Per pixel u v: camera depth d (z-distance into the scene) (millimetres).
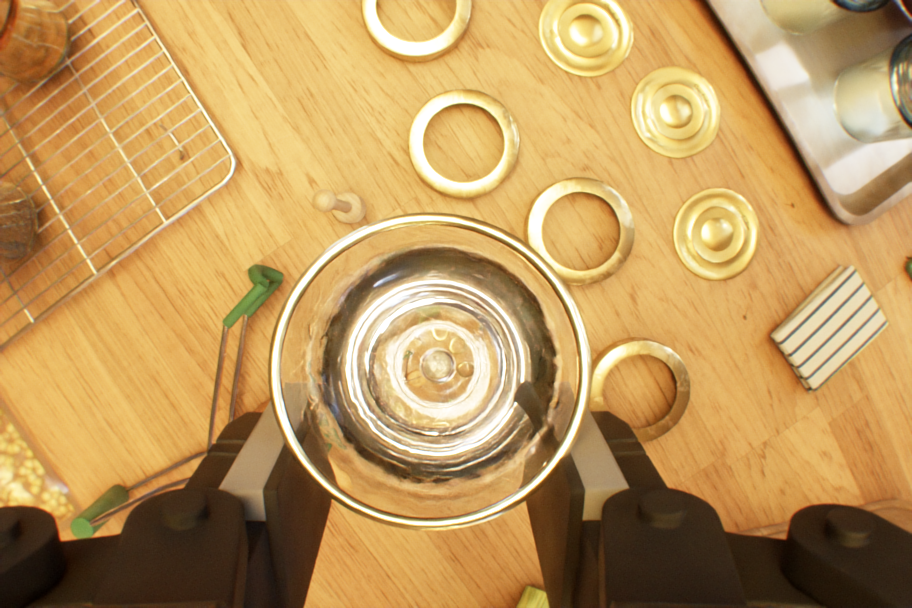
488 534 484
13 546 58
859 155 457
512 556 486
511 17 446
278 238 459
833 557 57
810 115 454
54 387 468
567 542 75
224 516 66
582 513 74
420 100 451
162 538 62
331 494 81
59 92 446
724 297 468
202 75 447
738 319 470
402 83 450
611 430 98
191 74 446
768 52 449
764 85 429
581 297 466
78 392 469
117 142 435
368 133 453
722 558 58
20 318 462
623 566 58
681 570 57
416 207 459
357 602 488
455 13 445
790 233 464
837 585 55
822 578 57
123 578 55
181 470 476
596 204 460
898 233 465
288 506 79
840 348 458
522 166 457
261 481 75
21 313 462
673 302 468
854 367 475
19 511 64
